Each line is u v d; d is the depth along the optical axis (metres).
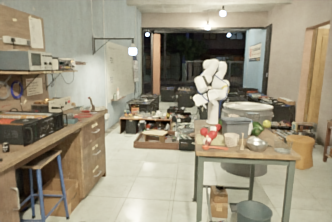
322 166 3.516
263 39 8.545
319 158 3.826
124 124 5.292
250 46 10.342
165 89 9.575
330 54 4.407
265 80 7.912
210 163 3.575
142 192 2.732
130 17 7.043
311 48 5.450
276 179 3.089
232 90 8.555
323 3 4.693
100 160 2.895
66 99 2.865
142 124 4.788
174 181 3.002
